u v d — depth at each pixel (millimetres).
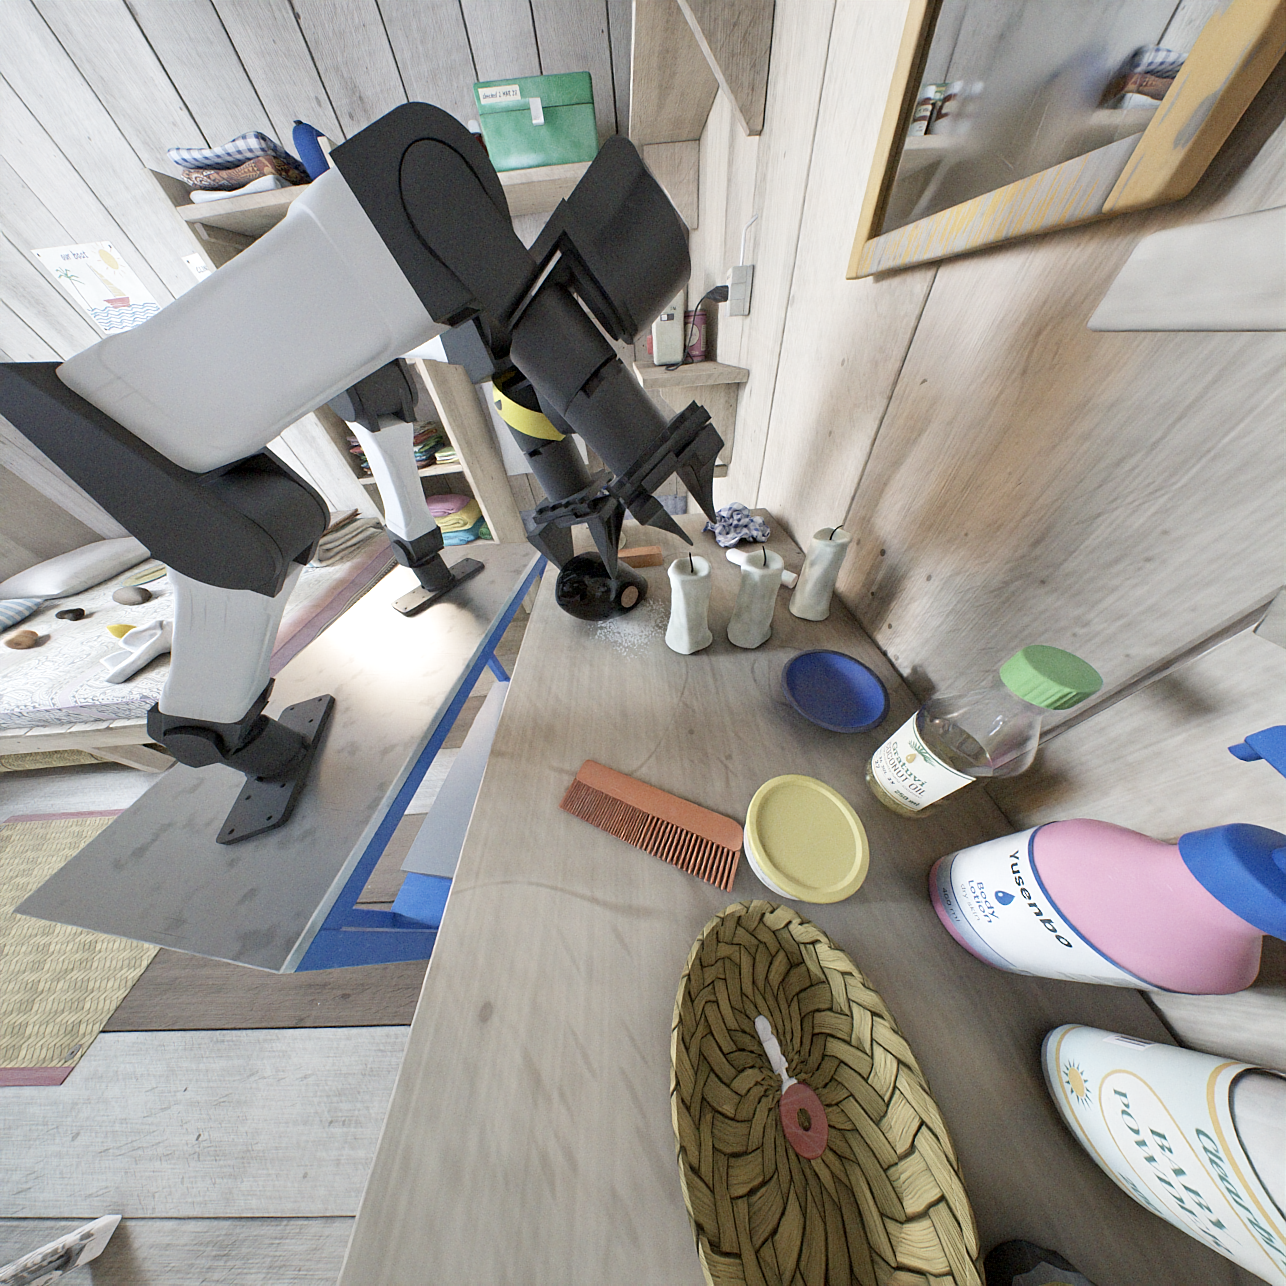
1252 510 130
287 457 1493
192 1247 524
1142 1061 124
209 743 298
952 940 196
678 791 281
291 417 184
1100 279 166
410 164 123
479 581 673
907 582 333
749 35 437
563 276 177
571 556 414
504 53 812
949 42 200
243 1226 537
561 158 807
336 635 581
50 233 957
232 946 265
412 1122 161
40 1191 569
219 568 198
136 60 770
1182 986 110
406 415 406
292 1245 522
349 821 338
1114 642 179
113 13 724
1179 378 145
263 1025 726
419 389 1353
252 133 697
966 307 238
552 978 200
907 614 338
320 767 387
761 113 487
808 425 489
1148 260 86
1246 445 129
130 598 1216
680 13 490
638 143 827
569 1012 188
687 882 232
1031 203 167
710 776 288
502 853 255
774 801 224
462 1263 132
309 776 379
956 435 261
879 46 277
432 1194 145
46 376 133
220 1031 722
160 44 760
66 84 782
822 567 372
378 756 393
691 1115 142
